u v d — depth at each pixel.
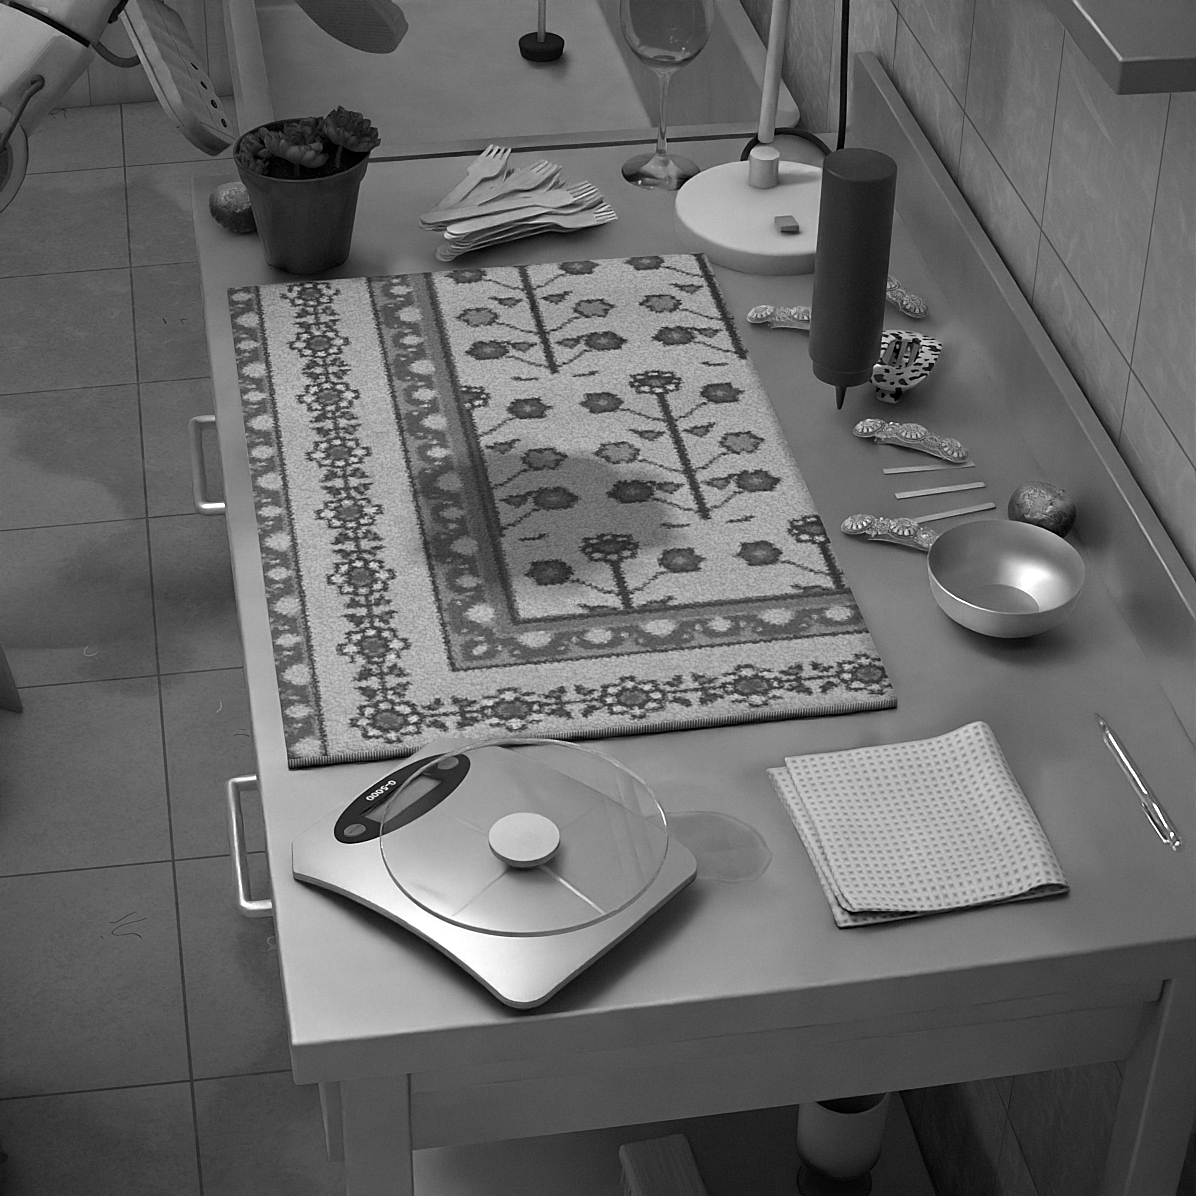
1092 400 1.903
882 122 2.305
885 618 1.817
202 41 4.330
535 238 2.240
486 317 2.117
